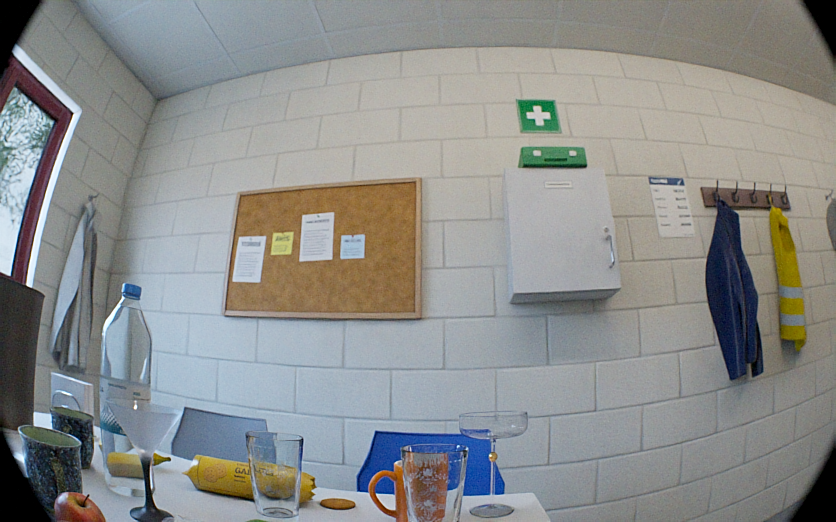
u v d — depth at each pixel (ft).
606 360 4.980
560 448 4.701
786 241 4.751
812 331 4.473
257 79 7.102
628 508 4.275
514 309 5.324
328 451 5.000
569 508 4.425
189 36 5.892
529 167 5.311
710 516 3.946
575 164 5.179
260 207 6.141
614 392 4.829
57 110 4.641
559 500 4.474
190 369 5.527
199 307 5.814
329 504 1.848
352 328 5.479
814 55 4.627
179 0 5.016
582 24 5.941
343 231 5.856
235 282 5.812
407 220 5.800
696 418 4.513
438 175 6.014
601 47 6.420
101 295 5.930
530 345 5.161
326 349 5.428
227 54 6.534
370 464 3.619
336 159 6.292
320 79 6.870
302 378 5.337
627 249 5.378
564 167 5.265
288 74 7.022
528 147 5.310
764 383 4.438
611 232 4.907
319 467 4.940
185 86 7.214
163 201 6.526
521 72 6.466
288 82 6.954
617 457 4.550
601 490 4.431
